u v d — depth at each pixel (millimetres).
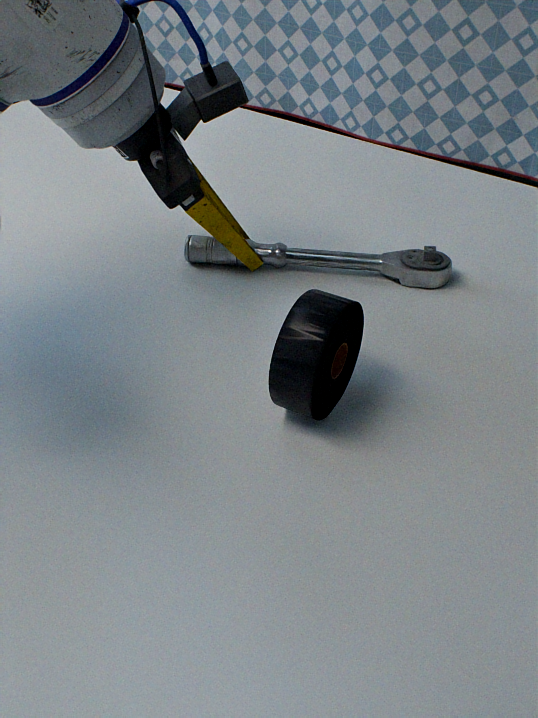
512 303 744
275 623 487
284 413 630
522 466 586
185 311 736
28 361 681
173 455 596
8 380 662
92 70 583
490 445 603
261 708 446
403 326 717
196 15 1077
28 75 578
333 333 576
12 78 573
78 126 619
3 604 498
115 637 480
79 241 831
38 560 523
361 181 933
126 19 603
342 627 485
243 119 1072
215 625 486
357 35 952
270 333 710
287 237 836
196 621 488
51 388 654
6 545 533
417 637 480
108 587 507
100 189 919
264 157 983
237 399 643
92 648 475
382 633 482
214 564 521
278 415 629
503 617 490
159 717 442
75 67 577
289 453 597
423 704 448
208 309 738
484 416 627
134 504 560
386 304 744
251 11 1020
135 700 450
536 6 831
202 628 485
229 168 960
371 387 654
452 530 541
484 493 567
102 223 860
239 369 672
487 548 530
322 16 972
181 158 650
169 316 730
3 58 557
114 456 595
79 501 562
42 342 701
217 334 709
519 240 831
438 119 953
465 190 916
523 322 722
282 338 575
